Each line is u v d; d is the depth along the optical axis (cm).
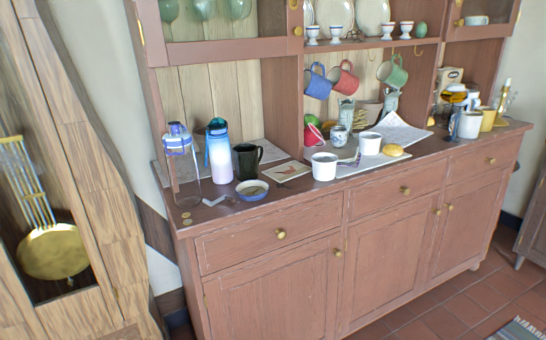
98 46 97.9
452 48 164.1
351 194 105.1
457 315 154.8
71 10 91.7
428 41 120.6
